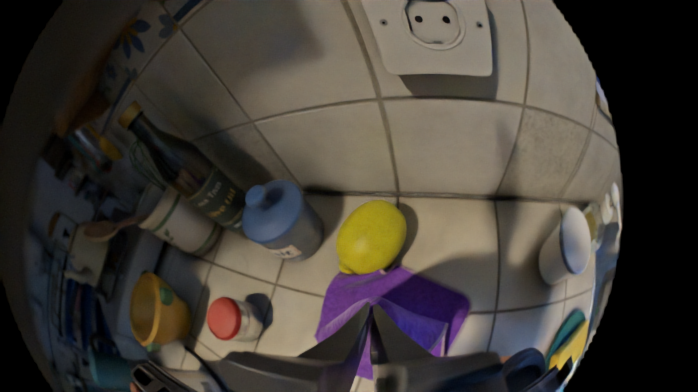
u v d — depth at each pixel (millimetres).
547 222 155
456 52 90
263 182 384
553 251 103
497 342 132
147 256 415
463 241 223
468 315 173
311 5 113
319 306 263
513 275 163
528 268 152
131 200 1148
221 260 375
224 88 212
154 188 373
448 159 208
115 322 295
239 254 364
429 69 111
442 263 224
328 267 288
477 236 215
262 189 244
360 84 170
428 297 210
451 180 234
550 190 149
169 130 309
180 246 359
